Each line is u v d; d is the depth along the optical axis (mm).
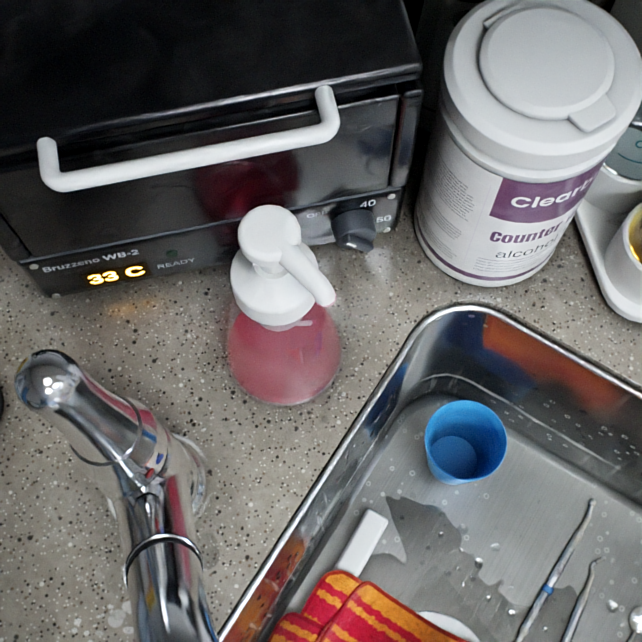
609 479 771
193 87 460
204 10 478
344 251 648
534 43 477
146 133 475
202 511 580
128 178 449
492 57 473
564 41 477
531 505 786
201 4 480
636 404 630
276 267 468
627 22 660
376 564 768
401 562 769
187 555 422
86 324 628
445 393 813
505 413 783
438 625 746
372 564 768
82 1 481
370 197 587
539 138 462
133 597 401
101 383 612
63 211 517
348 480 728
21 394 378
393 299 634
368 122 500
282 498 583
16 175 473
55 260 571
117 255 583
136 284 639
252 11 478
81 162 475
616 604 756
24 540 573
